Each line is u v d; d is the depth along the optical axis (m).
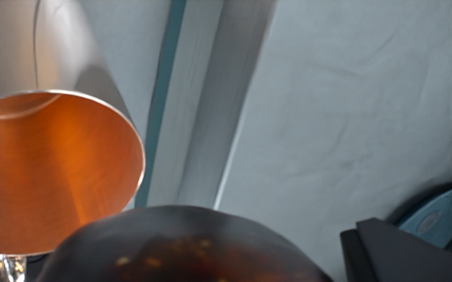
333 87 0.279
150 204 0.401
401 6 0.266
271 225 0.335
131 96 0.292
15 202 0.223
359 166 0.343
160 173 0.376
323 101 0.282
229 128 0.270
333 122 0.299
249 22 0.243
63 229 0.217
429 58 0.307
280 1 0.226
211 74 0.278
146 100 0.298
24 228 0.215
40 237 0.214
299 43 0.247
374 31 0.267
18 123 0.258
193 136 0.304
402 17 0.271
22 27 0.178
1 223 0.211
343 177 0.341
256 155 0.283
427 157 0.387
